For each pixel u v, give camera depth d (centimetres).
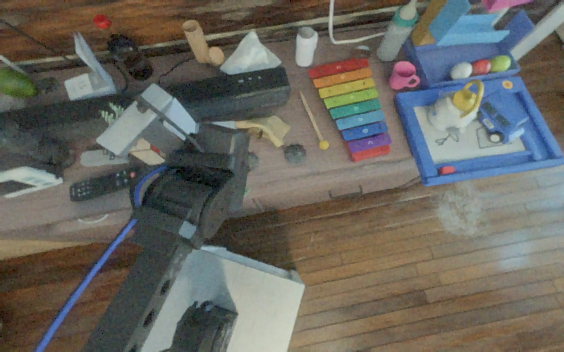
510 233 111.7
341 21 73.3
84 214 54.1
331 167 57.0
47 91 63.5
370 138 55.7
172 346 39.8
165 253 21.9
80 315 102.8
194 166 27.6
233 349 57.4
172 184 24.6
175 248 22.2
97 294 105.1
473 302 103.3
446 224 113.1
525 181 119.2
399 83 60.3
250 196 79.3
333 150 58.3
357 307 103.0
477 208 115.3
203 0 59.9
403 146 58.5
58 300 104.6
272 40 68.6
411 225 113.1
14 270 108.4
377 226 113.1
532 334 99.7
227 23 66.8
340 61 63.5
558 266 107.4
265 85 56.6
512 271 106.9
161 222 21.5
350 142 55.5
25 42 61.7
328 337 99.7
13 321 102.4
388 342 99.0
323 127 60.1
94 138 59.7
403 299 103.8
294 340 99.4
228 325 47.9
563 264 107.7
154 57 67.1
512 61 61.9
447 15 51.6
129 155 57.1
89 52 54.9
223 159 27.6
